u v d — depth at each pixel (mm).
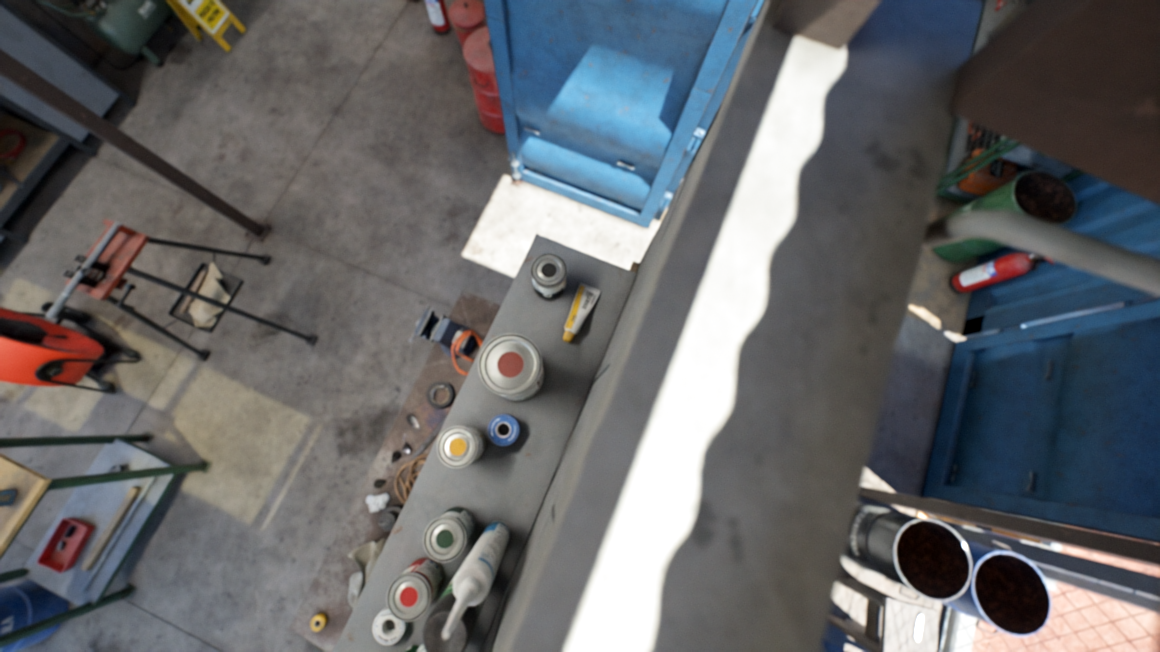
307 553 2283
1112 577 1644
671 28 1443
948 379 2478
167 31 3103
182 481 2369
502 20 1688
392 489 1525
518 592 420
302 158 2853
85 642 2184
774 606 213
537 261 681
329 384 2496
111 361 2313
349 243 2708
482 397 705
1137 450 1568
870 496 2053
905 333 2568
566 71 1837
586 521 222
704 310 249
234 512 2331
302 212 2759
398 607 568
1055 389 1942
